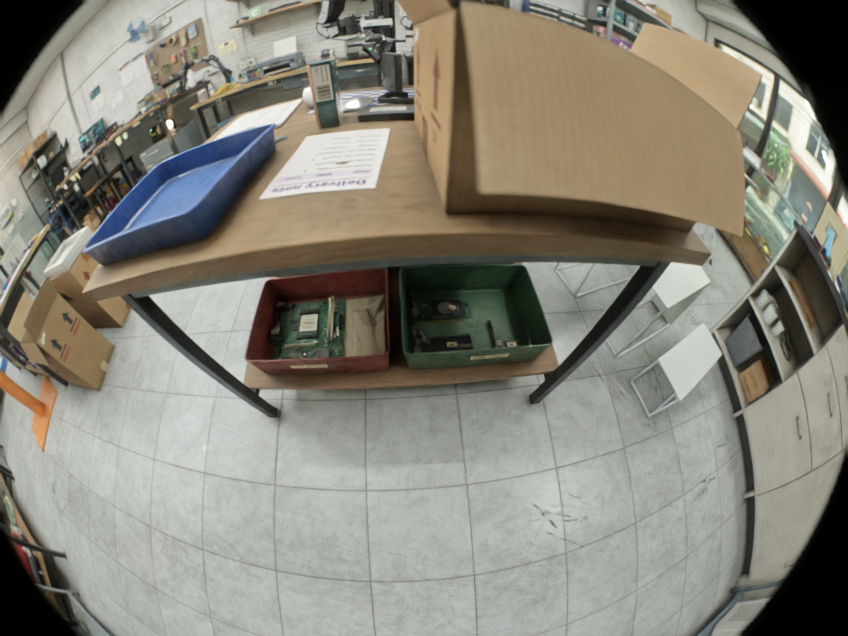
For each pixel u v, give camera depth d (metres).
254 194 0.314
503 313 0.850
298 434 0.850
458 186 0.240
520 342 0.791
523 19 0.105
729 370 0.802
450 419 0.876
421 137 0.365
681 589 0.342
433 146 0.274
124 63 0.902
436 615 0.517
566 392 0.903
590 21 1.196
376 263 0.332
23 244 0.546
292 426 0.865
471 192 0.246
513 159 0.153
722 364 0.858
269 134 0.356
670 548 0.489
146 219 0.319
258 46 1.485
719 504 0.506
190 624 0.361
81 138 1.184
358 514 0.712
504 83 0.130
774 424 0.400
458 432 0.851
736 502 0.464
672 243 0.257
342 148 0.374
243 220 0.281
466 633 0.469
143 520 0.585
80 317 0.775
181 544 0.573
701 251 0.255
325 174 0.326
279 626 0.458
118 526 0.526
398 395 0.926
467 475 0.773
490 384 0.937
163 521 0.608
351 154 0.359
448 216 0.265
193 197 0.330
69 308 0.693
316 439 0.843
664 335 1.009
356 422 0.876
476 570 0.600
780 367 0.429
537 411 0.874
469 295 0.891
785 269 0.441
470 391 0.926
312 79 0.357
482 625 0.482
